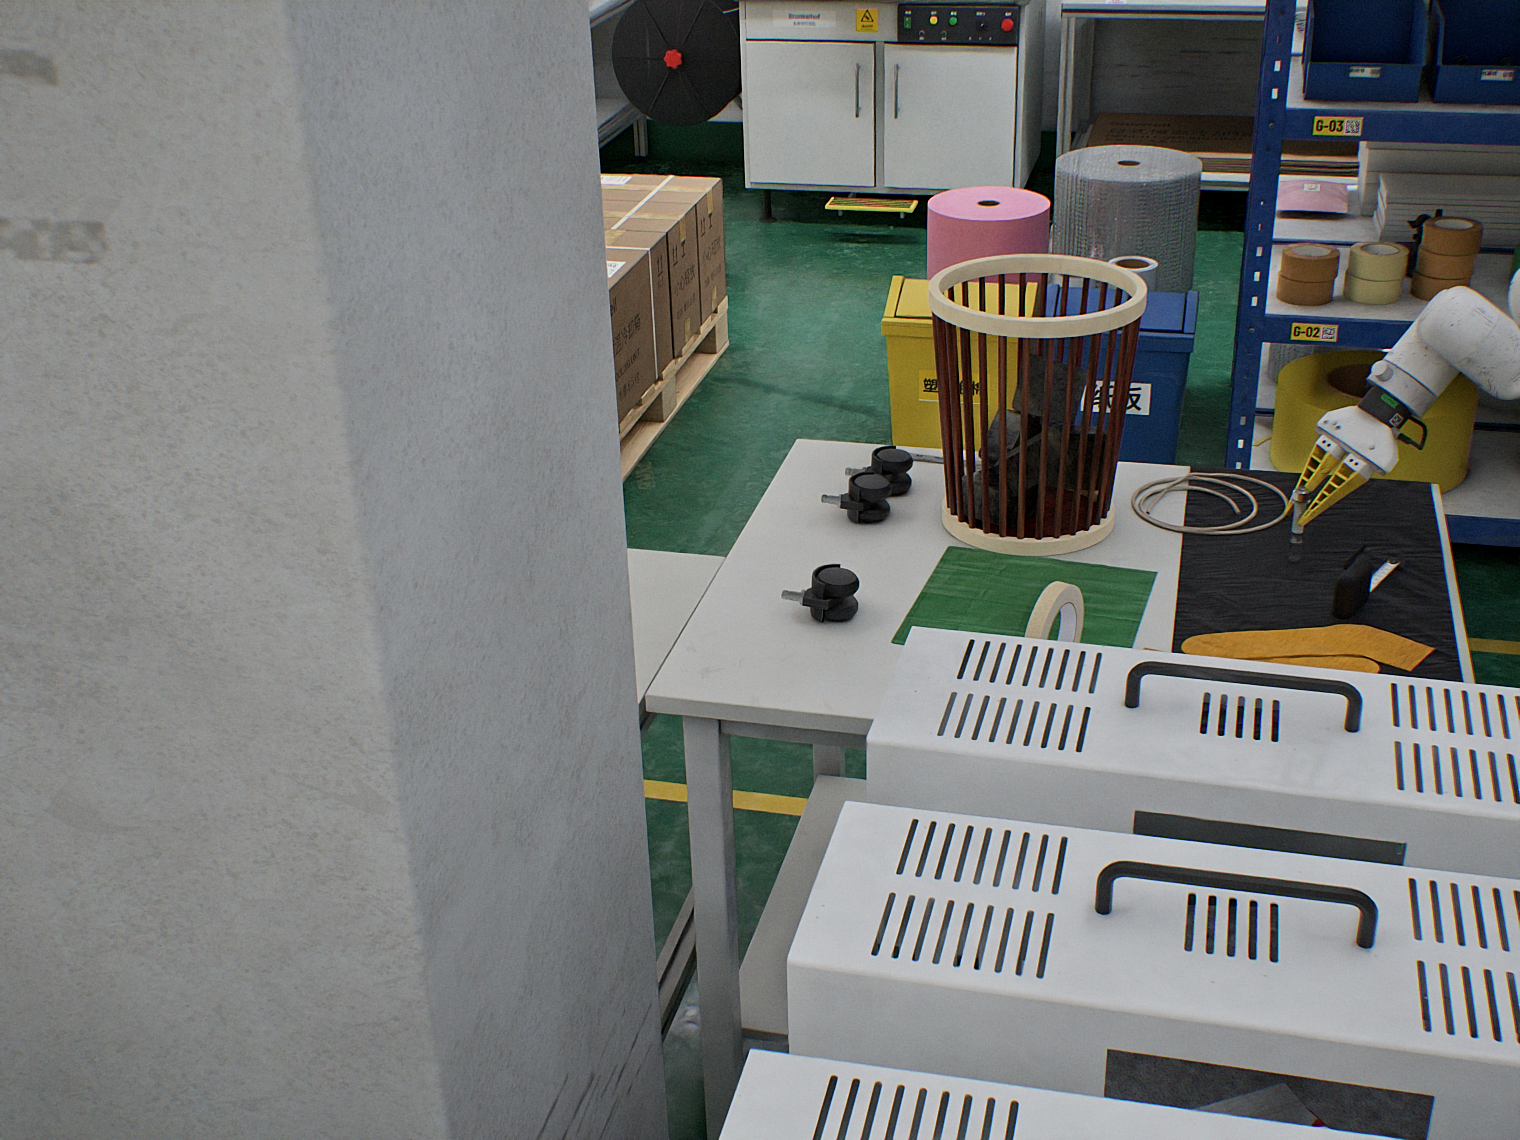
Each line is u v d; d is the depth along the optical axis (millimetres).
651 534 3963
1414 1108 1179
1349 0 3621
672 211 4530
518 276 1393
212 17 1041
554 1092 1647
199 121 1072
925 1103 954
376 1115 1424
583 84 1494
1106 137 5935
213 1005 1413
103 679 1289
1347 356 3955
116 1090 1488
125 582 1244
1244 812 1218
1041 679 1406
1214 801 1220
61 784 1346
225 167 1082
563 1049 1661
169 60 1059
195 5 1040
